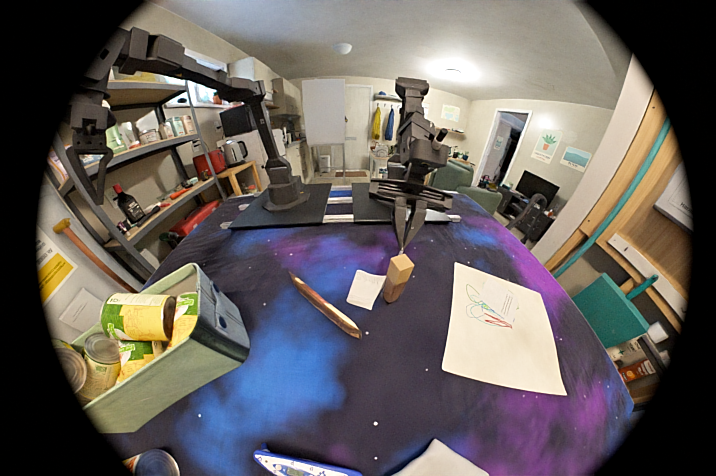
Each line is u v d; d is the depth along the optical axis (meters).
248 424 0.114
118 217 0.287
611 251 0.191
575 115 0.775
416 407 0.157
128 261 0.345
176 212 0.693
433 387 0.179
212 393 0.130
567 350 0.163
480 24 0.455
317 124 1.919
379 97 2.634
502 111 1.980
